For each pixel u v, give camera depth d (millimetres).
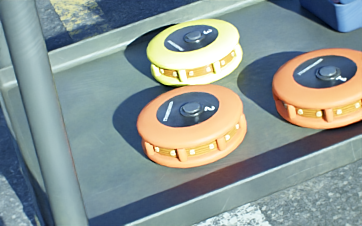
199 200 690
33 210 1167
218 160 767
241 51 906
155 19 991
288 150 758
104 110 882
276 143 770
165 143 752
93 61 979
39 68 570
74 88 935
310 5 955
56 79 961
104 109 884
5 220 1161
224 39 883
